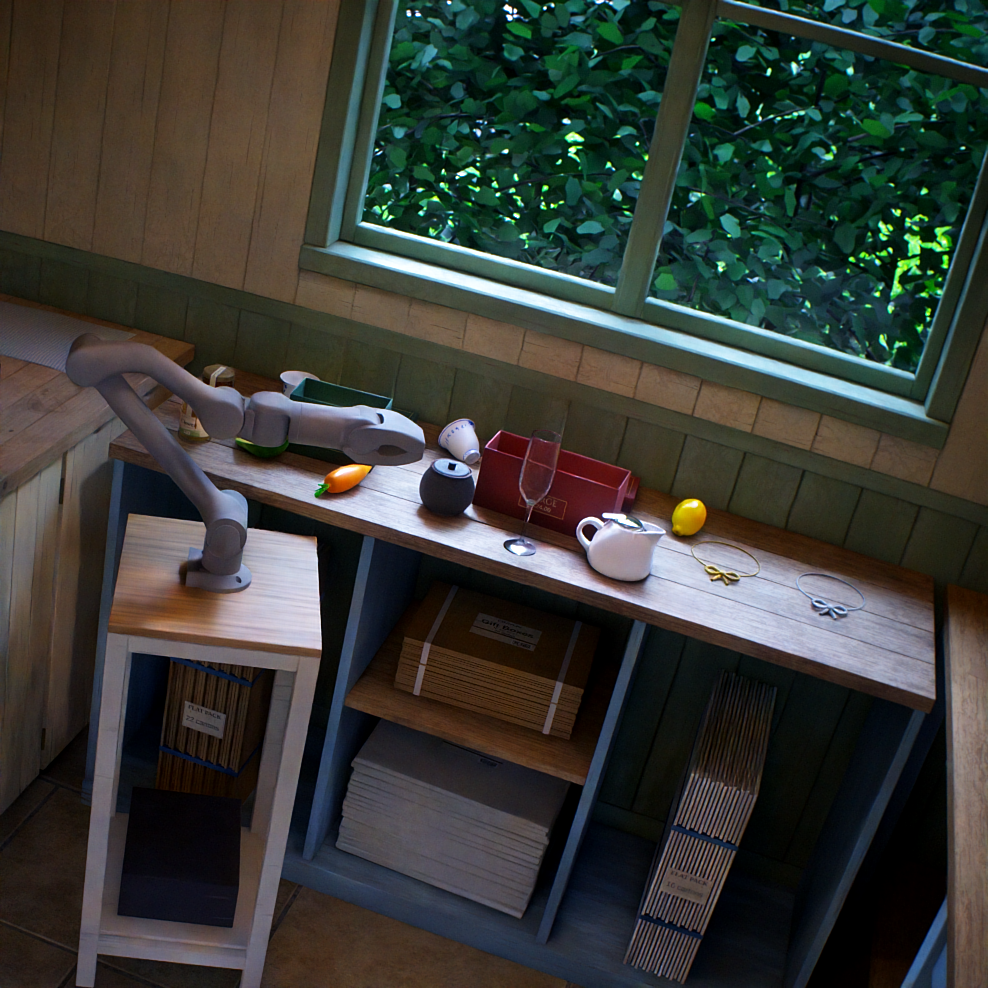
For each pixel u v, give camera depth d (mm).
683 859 2793
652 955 2909
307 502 2682
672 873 2808
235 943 2719
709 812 2739
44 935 2876
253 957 2707
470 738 2828
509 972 2972
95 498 2979
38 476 2694
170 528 2640
